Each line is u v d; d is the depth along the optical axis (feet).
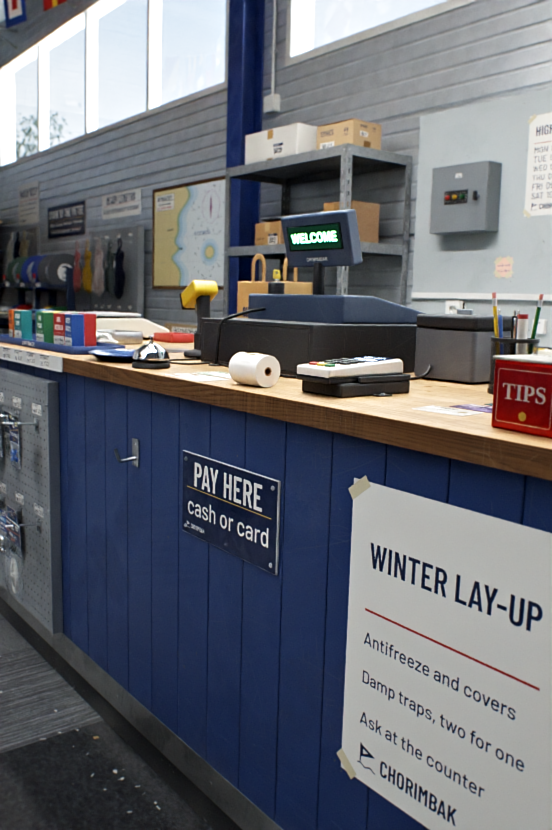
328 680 3.889
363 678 3.672
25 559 7.118
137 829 5.034
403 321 5.588
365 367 4.079
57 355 6.296
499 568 3.000
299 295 5.578
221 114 16.619
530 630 2.903
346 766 3.813
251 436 4.275
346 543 3.710
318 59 14.042
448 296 11.880
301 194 14.696
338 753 3.856
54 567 6.621
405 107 12.473
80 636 6.455
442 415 3.451
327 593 3.851
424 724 3.373
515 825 3.012
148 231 19.552
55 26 23.312
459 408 3.699
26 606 7.196
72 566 6.480
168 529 5.103
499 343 4.305
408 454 3.350
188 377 4.778
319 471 3.833
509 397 3.055
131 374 5.222
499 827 3.076
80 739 6.063
